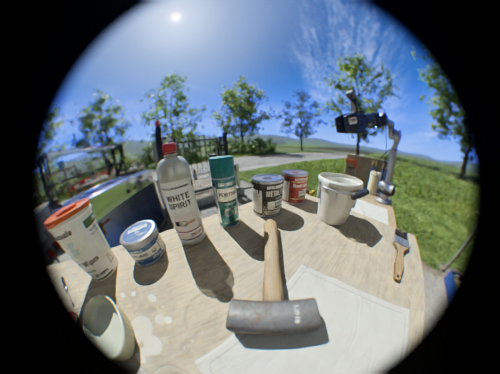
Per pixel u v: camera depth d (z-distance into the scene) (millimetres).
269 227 286
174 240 269
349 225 302
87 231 91
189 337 79
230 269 205
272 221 311
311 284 164
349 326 79
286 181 433
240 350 73
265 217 377
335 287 147
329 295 137
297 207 430
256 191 359
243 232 314
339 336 71
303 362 51
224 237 294
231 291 162
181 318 103
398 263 130
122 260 167
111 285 100
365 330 62
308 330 76
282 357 62
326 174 371
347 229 288
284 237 289
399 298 75
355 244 231
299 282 172
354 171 1232
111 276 117
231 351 71
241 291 163
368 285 128
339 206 281
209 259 226
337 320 94
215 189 292
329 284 156
